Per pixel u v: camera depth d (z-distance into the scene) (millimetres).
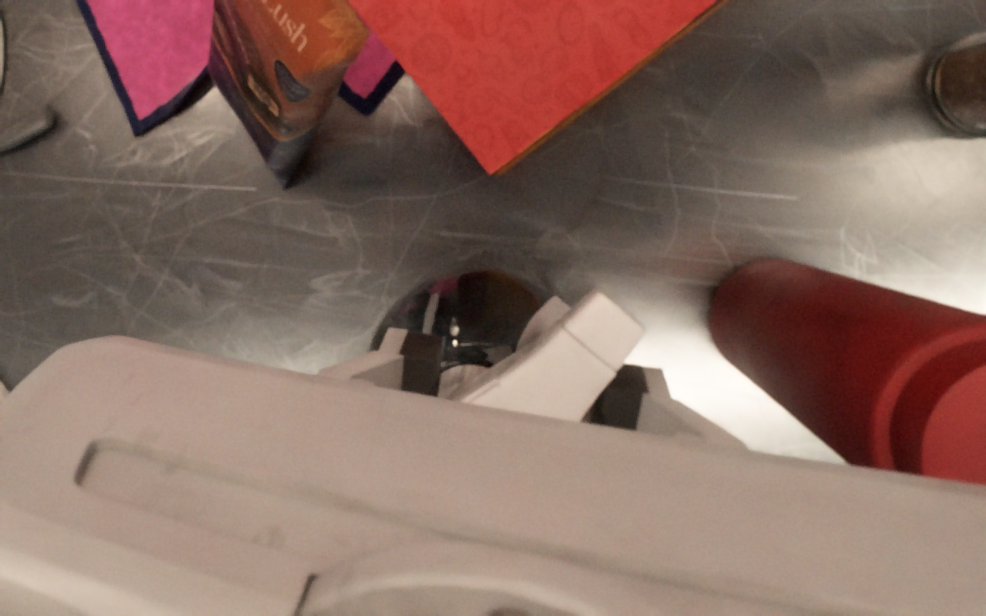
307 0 220
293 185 388
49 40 457
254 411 140
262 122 318
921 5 267
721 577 91
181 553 103
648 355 312
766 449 288
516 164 340
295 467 123
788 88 290
